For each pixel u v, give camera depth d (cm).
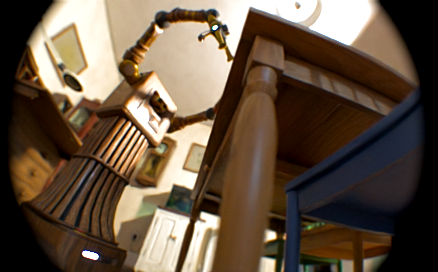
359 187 27.8
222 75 253.2
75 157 77.0
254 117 27.4
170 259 183.0
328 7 160.8
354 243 50.5
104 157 76.1
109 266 56.2
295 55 46.6
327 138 66.9
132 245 209.6
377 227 43.7
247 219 18.8
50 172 149.1
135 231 219.6
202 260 216.4
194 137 321.7
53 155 148.3
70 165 73.1
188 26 210.4
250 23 43.2
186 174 278.8
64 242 45.5
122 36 237.7
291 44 44.7
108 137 80.1
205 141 321.5
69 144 140.2
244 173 22.0
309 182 40.0
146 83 98.9
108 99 96.2
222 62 237.9
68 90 199.0
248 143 24.6
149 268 173.8
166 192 257.0
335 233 61.0
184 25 210.4
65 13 153.7
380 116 42.0
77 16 171.3
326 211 43.6
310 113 60.0
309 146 72.7
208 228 240.5
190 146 309.3
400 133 21.9
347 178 29.7
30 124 115.7
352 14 158.3
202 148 310.6
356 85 46.4
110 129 83.5
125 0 198.1
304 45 44.0
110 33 237.0
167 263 180.2
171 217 208.5
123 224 221.0
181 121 127.0
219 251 17.7
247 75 39.0
